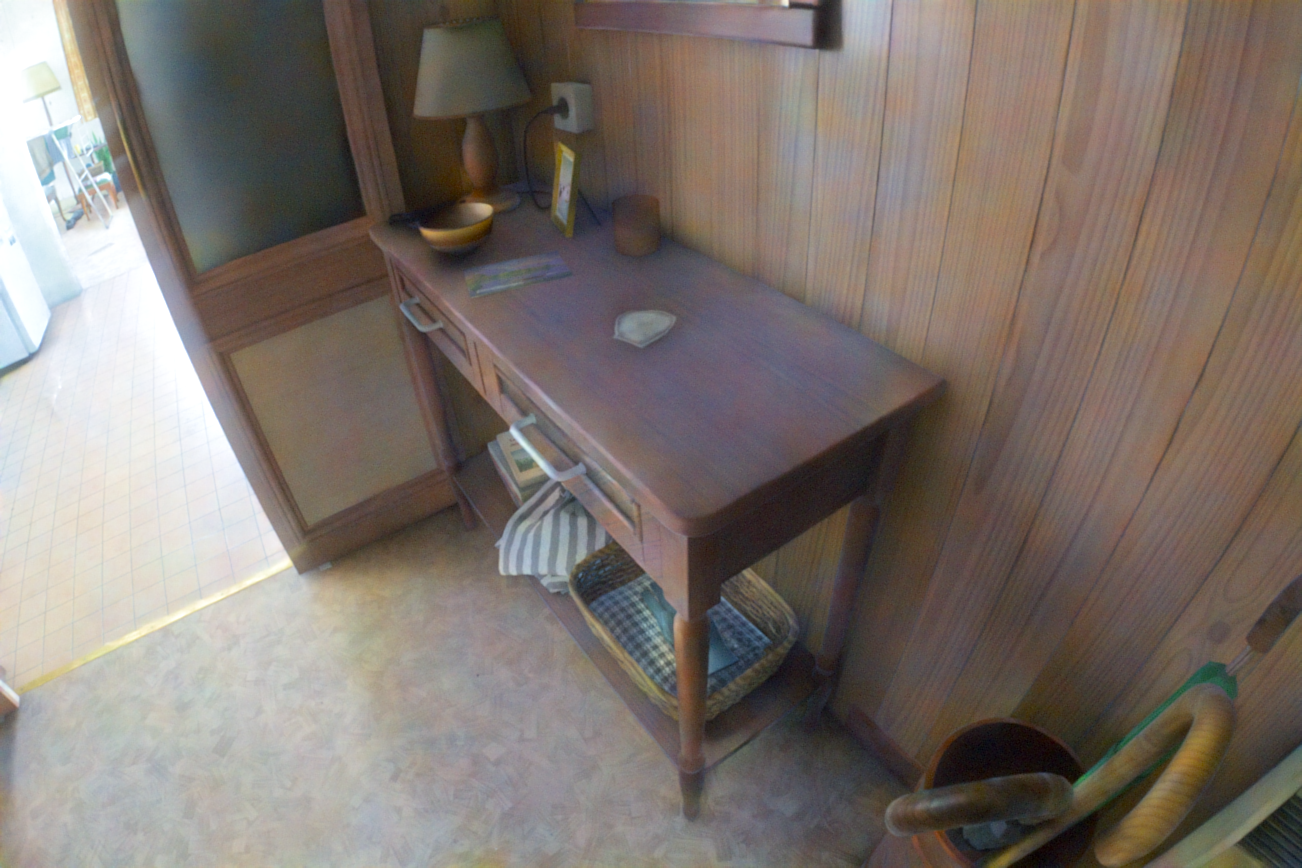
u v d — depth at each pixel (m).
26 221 2.898
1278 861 0.429
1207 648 0.546
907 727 1.045
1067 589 0.683
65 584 1.530
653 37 0.889
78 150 4.794
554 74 1.148
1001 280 0.619
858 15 0.614
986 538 0.765
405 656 1.384
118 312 3.002
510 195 1.214
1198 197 0.425
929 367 0.744
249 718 1.248
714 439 0.649
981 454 0.727
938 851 0.640
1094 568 0.643
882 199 0.701
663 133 0.969
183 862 0.984
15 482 1.903
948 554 0.830
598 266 0.977
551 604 1.251
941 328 0.708
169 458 1.972
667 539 0.643
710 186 0.935
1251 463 0.461
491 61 1.014
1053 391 0.617
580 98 1.070
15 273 2.566
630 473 0.617
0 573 1.553
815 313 0.840
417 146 1.279
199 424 2.119
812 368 0.740
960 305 0.674
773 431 0.655
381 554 1.624
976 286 0.648
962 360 0.701
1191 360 0.482
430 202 1.360
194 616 1.461
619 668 1.135
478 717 1.268
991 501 0.738
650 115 0.975
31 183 2.823
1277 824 0.429
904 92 0.616
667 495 0.591
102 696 1.259
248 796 1.108
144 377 2.418
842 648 1.123
